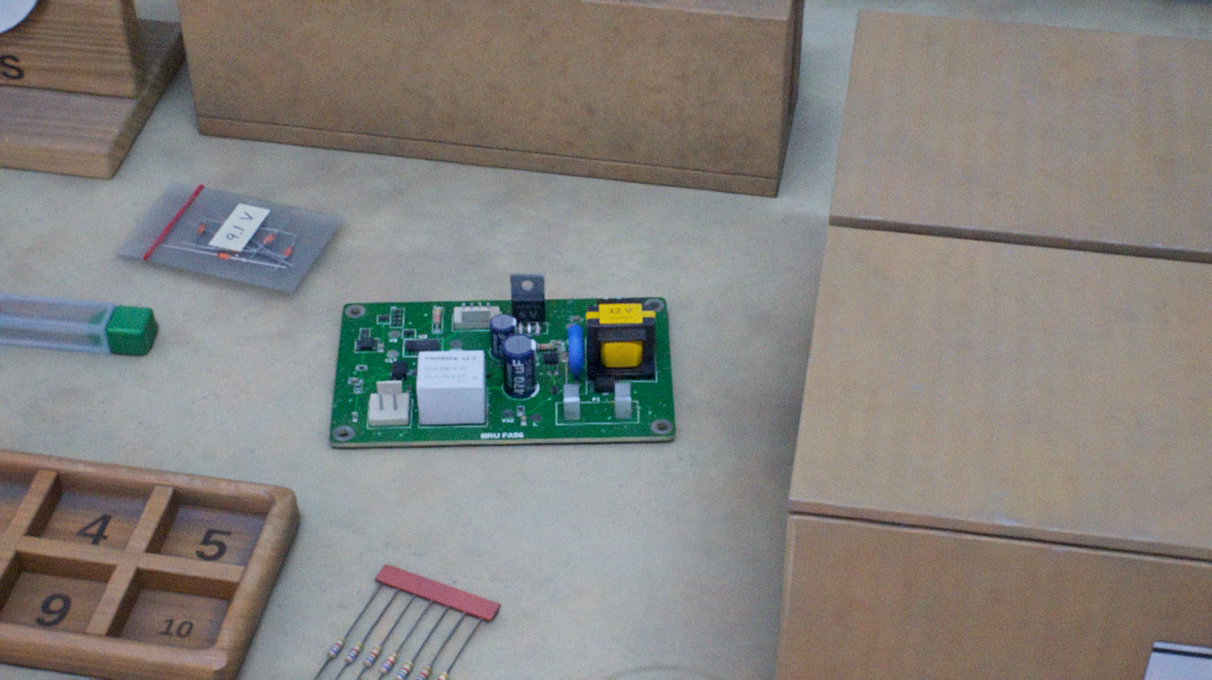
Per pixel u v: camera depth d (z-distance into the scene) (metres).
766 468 0.598
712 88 0.667
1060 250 0.498
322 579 0.567
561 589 0.564
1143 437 0.450
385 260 0.668
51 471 0.581
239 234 0.665
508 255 0.670
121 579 0.551
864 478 0.441
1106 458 0.445
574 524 0.582
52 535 0.575
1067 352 0.471
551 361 0.625
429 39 0.674
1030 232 0.503
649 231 0.679
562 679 0.541
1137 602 0.440
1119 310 0.481
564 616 0.557
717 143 0.681
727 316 0.647
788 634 0.465
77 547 0.560
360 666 0.544
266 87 0.700
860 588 0.451
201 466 0.599
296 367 0.630
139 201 0.691
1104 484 0.440
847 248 0.498
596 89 0.675
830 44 0.759
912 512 0.434
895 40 0.565
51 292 0.657
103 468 0.580
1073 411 0.456
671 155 0.687
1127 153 0.526
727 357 0.633
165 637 0.548
